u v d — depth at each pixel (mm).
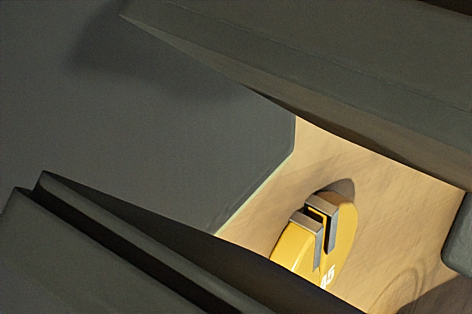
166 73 135
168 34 82
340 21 69
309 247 310
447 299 544
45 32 112
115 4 120
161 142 142
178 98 140
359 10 69
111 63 124
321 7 71
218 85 148
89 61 120
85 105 123
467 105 62
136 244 76
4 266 124
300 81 72
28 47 110
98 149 130
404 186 394
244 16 75
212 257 82
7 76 110
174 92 139
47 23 111
